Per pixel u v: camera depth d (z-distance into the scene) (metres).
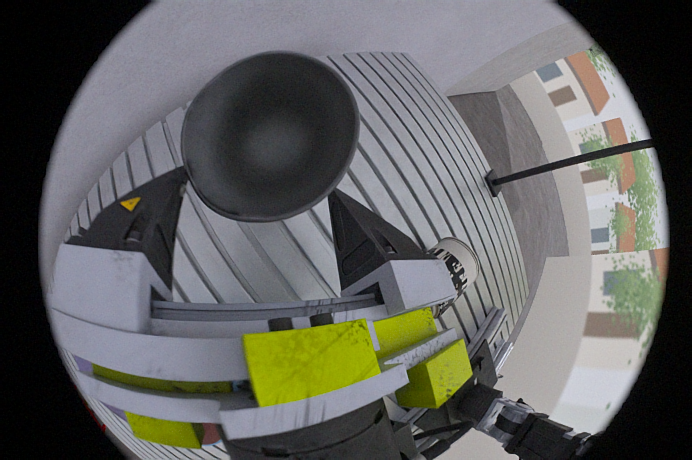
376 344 0.056
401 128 0.333
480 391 0.287
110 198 0.132
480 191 0.421
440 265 0.099
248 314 0.056
